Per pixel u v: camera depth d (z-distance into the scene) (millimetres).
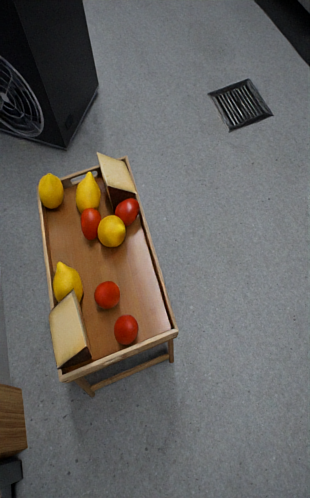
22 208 1001
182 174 1027
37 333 825
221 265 882
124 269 678
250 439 699
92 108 1183
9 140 1133
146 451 699
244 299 836
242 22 1369
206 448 695
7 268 912
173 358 749
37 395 760
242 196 978
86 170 761
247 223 936
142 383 760
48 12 814
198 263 888
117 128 1132
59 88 941
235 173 1018
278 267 871
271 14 1384
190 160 1051
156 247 917
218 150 1063
